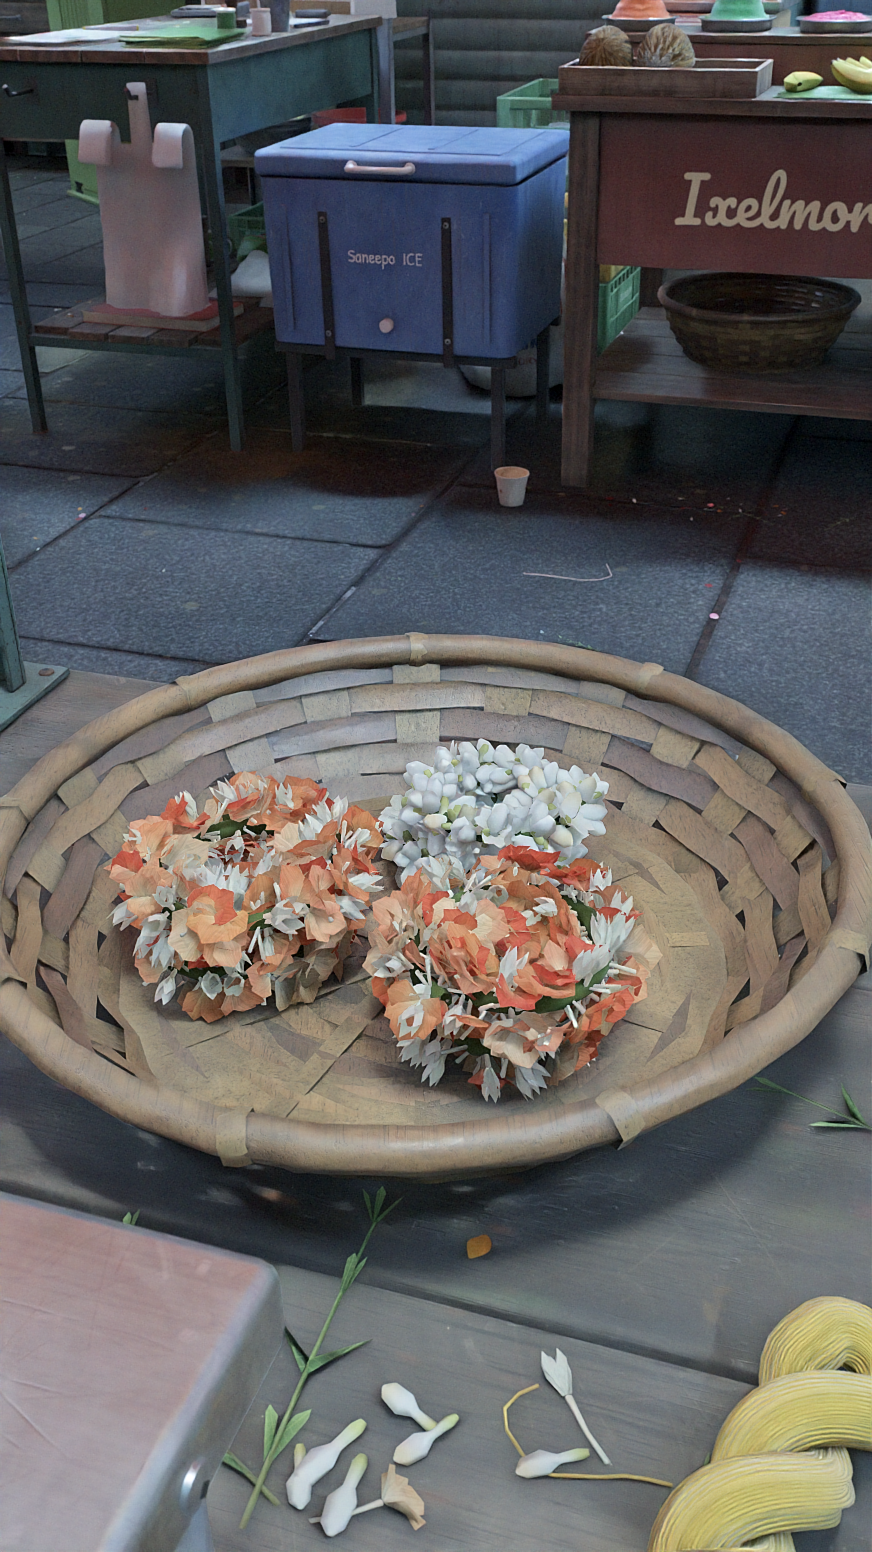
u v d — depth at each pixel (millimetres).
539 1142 390
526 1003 446
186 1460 241
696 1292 418
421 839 567
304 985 515
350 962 539
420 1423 381
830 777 540
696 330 3034
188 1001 503
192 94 2934
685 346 3127
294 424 3249
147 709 602
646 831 602
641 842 602
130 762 599
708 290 3282
